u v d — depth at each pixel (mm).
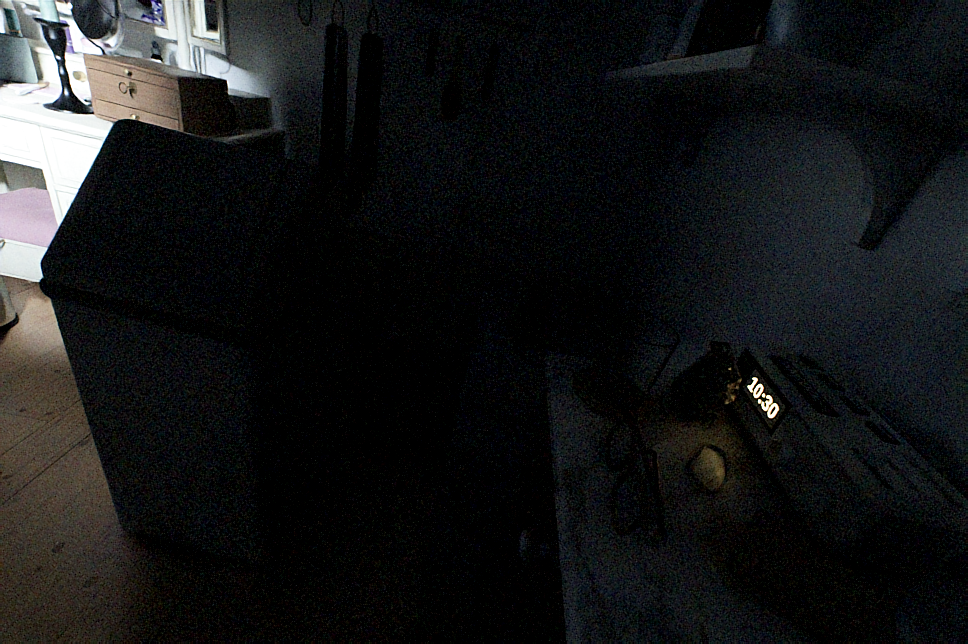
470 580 944
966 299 440
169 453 795
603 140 1307
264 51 1253
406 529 1093
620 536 344
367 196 1434
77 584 845
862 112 494
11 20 1150
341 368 1081
